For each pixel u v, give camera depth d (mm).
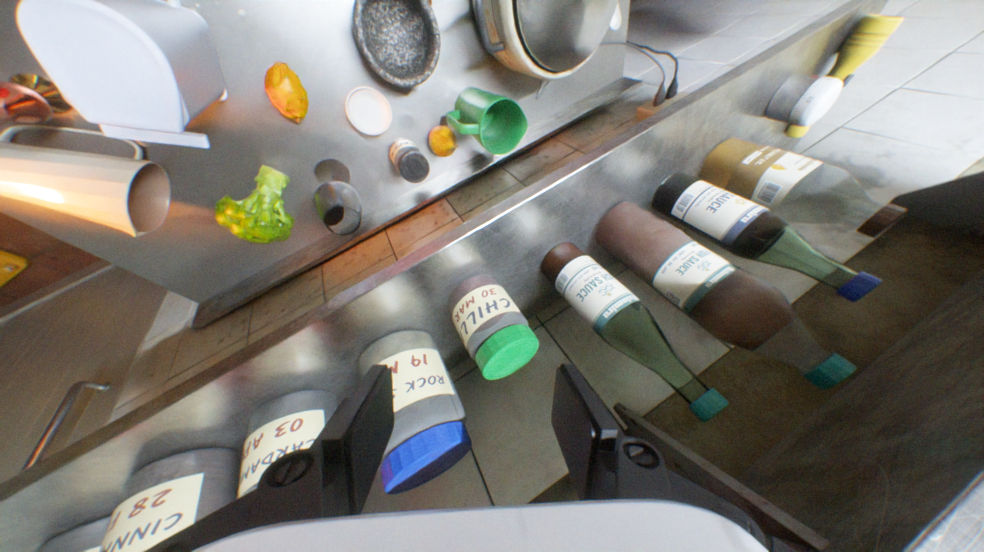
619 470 70
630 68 1023
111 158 477
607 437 81
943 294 367
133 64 324
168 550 52
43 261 1104
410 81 577
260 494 59
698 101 347
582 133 835
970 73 590
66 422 649
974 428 143
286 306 687
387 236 766
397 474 245
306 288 711
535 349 317
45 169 432
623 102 886
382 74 548
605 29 607
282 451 274
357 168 724
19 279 1103
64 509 274
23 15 275
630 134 338
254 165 620
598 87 921
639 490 65
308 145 644
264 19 500
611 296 319
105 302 958
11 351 910
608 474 76
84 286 1074
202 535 56
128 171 471
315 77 579
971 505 114
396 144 698
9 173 418
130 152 522
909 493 135
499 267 363
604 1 562
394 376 296
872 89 637
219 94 489
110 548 241
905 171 490
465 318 311
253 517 55
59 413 582
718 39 986
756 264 456
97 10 292
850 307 385
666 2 1371
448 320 382
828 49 418
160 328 761
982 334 221
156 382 636
